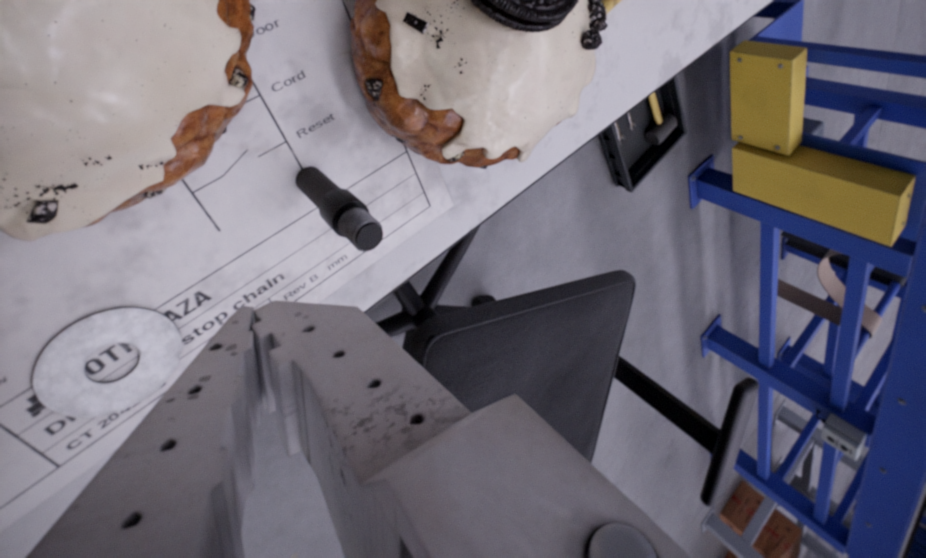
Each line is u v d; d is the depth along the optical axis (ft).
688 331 7.353
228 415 0.227
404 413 0.223
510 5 0.494
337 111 0.616
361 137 0.645
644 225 5.784
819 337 12.352
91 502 0.185
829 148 4.646
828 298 7.841
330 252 0.662
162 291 0.547
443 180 0.746
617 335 2.994
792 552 10.501
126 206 0.451
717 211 6.884
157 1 0.361
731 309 8.185
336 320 0.294
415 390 0.237
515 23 0.513
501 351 2.336
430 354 2.115
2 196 0.350
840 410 6.440
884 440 6.045
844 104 6.882
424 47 0.534
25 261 0.467
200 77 0.406
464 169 0.768
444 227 0.775
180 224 0.540
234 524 0.211
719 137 6.347
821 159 4.612
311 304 0.311
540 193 4.516
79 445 0.537
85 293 0.503
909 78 11.154
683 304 7.001
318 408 0.235
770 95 4.539
